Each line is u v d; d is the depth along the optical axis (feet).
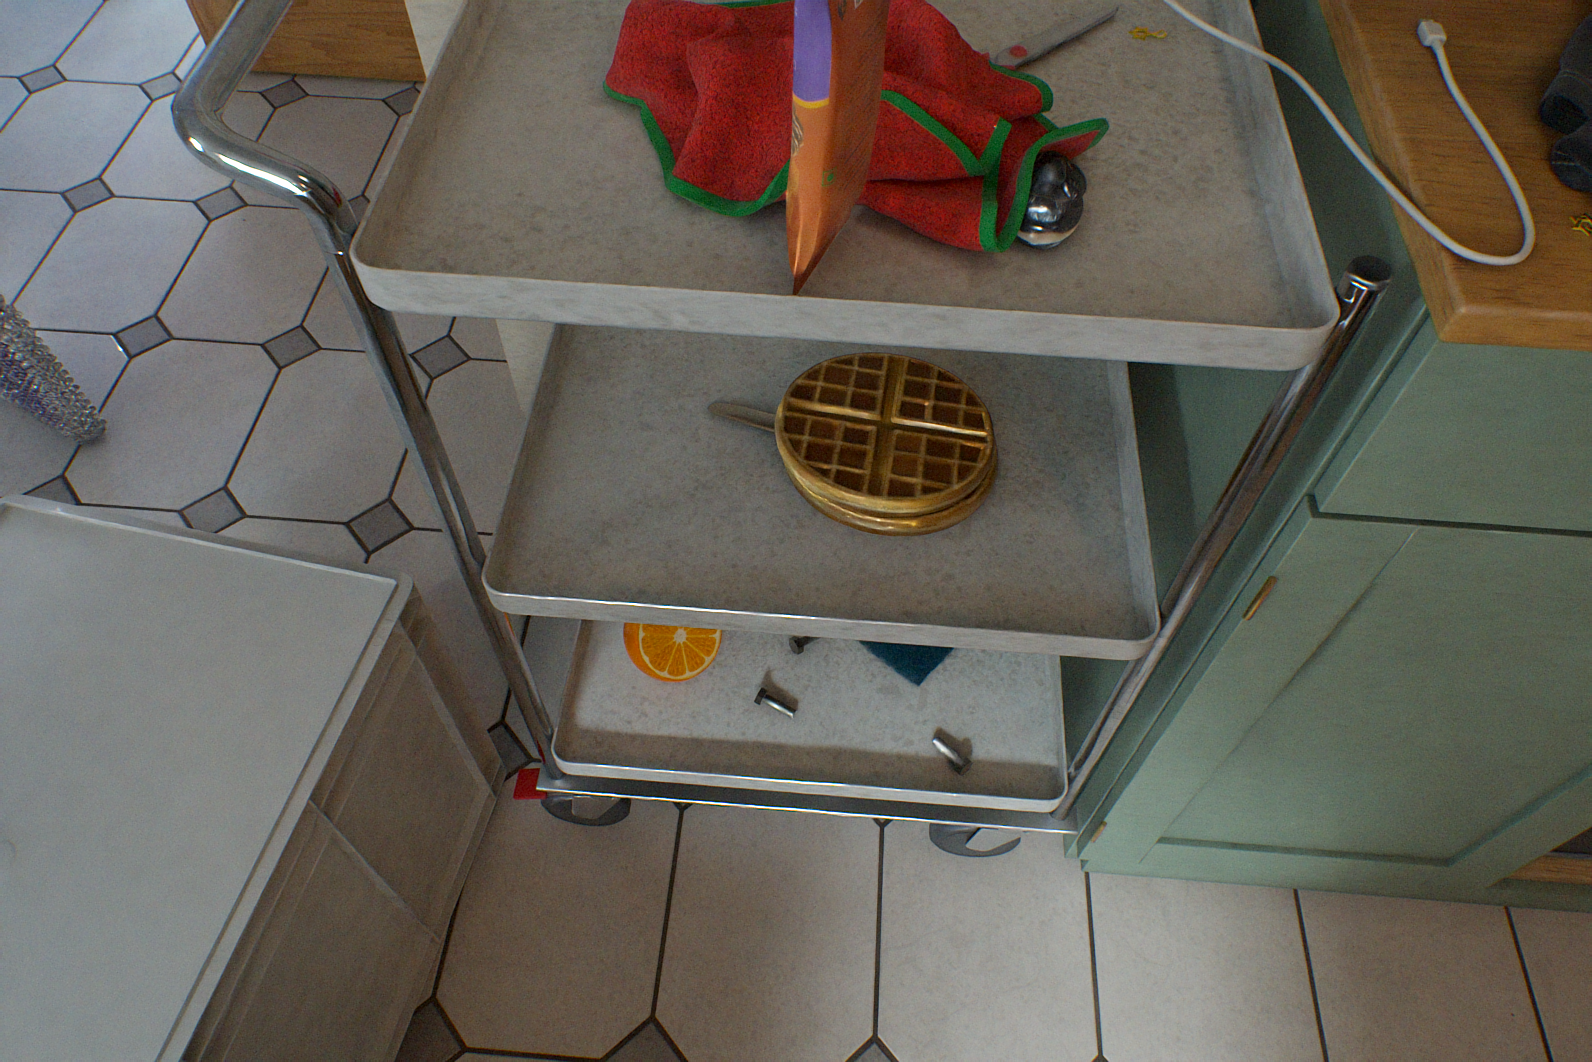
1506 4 2.135
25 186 6.193
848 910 3.965
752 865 4.053
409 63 6.674
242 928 2.560
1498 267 1.701
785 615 2.625
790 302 1.799
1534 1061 3.711
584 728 3.647
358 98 6.721
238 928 2.560
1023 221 1.962
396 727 3.267
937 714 3.695
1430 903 4.009
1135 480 2.909
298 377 5.399
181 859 2.650
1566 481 2.049
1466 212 1.776
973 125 2.042
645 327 1.876
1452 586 2.353
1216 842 3.722
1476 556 2.260
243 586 3.092
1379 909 3.994
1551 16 2.113
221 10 6.484
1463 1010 3.800
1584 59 1.915
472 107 2.224
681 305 1.824
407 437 2.278
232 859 2.652
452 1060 3.671
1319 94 2.298
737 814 4.163
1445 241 1.715
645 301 1.823
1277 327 1.768
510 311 1.866
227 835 2.685
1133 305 1.923
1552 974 3.873
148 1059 2.399
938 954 3.882
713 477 2.974
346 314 5.652
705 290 1.798
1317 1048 3.724
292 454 5.124
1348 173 2.135
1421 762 3.114
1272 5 2.602
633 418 3.090
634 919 3.936
